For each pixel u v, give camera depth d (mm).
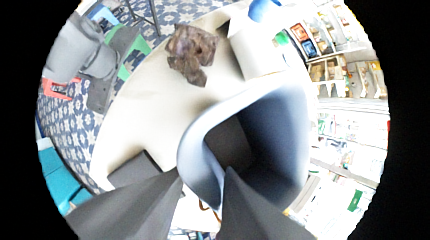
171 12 677
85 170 544
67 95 368
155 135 167
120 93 138
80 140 524
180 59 127
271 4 111
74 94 434
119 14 446
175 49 115
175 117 175
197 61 125
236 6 174
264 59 129
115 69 117
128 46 119
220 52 182
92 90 105
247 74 161
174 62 128
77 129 499
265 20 178
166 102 167
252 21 194
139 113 155
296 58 261
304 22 769
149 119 161
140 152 149
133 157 145
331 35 556
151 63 149
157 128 167
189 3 702
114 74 120
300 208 461
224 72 190
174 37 103
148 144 165
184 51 118
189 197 200
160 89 161
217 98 192
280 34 138
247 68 154
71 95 408
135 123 154
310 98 308
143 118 158
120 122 144
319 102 1149
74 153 469
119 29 100
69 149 423
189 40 109
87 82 507
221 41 179
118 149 146
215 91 189
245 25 190
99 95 113
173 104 171
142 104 155
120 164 148
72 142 457
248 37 124
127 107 146
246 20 188
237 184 51
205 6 764
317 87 1106
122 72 420
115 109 138
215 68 184
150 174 154
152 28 665
